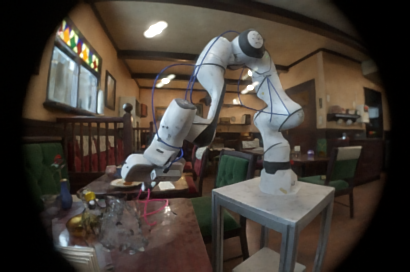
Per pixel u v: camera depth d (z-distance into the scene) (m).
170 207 0.639
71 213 0.532
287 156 0.681
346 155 1.448
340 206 1.872
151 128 3.216
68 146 1.362
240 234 1.000
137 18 2.124
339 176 1.493
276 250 1.203
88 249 0.202
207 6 1.806
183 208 0.631
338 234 1.297
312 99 3.134
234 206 0.636
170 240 0.425
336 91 2.910
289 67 3.739
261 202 0.596
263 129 0.735
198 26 2.382
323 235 0.708
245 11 1.879
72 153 1.315
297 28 2.319
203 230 0.920
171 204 0.668
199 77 0.585
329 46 2.724
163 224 0.508
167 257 0.357
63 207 0.560
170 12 2.051
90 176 1.340
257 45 0.561
